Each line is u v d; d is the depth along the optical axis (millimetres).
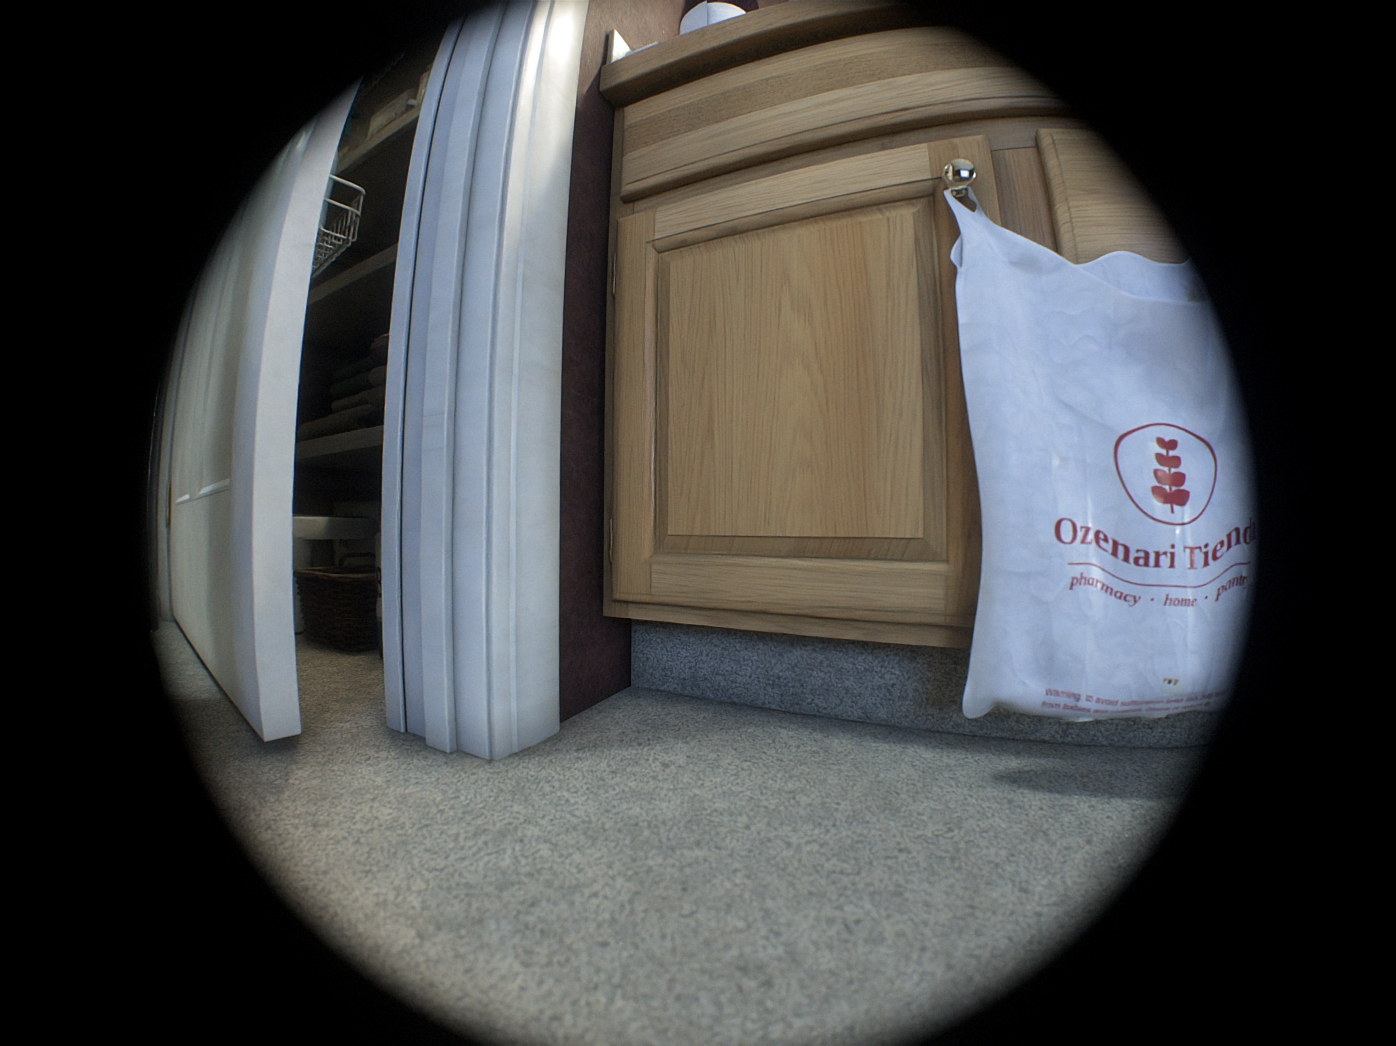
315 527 911
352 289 990
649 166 543
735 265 499
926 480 427
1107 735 420
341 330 1207
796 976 204
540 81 447
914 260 426
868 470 444
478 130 444
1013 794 358
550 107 462
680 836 322
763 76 484
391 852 283
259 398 382
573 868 284
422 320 467
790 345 475
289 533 407
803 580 467
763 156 495
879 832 322
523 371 452
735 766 426
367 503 1244
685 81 546
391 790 359
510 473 442
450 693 436
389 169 1038
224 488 460
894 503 435
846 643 528
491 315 427
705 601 513
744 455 494
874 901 254
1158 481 317
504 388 434
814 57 460
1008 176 404
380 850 283
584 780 397
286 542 405
